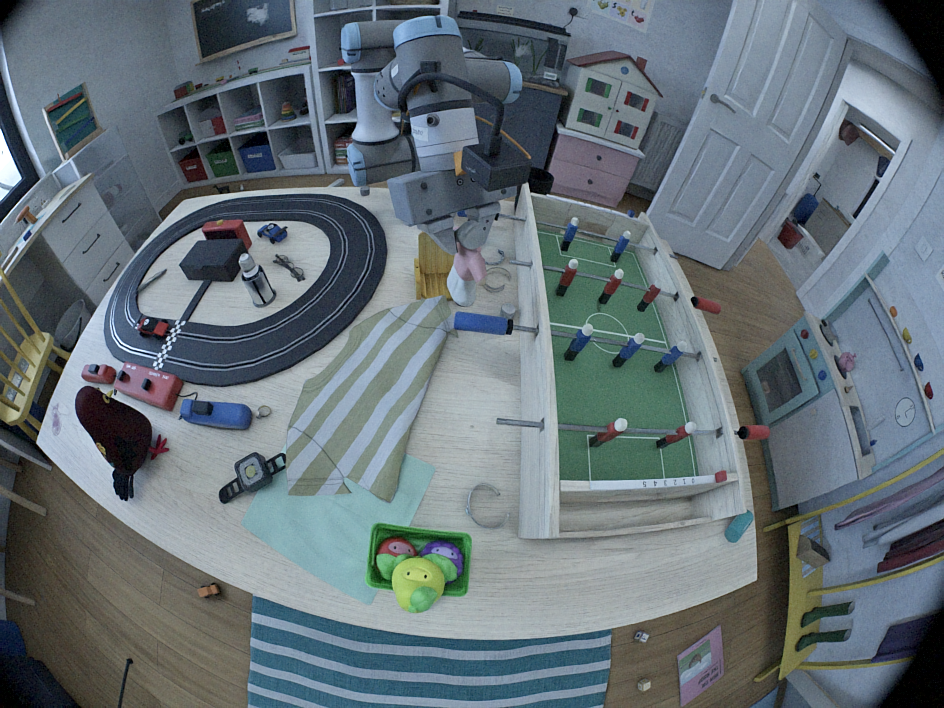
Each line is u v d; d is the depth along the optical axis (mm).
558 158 1663
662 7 831
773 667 359
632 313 542
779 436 879
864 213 816
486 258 629
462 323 411
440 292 558
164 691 321
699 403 408
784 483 782
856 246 995
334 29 1182
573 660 598
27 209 429
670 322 512
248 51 1268
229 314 511
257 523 334
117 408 276
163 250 606
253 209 689
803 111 593
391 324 513
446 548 306
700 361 419
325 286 548
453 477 397
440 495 383
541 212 618
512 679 572
